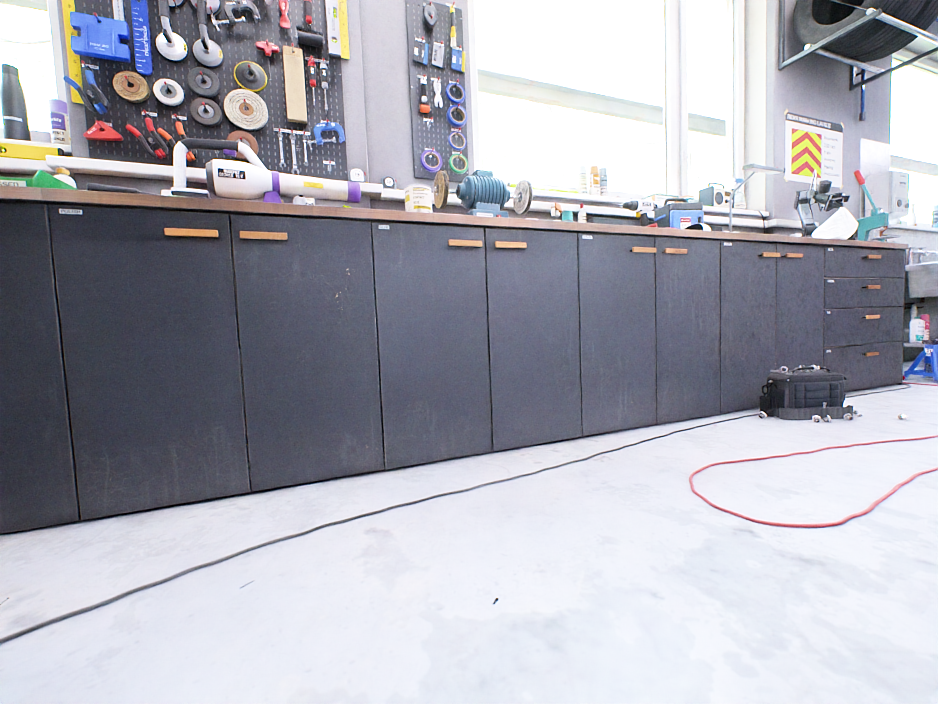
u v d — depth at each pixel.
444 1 2.150
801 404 2.020
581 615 0.741
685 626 0.704
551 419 1.778
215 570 0.930
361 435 1.481
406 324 1.524
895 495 1.163
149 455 1.248
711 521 1.059
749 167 2.553
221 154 1.746
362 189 1.927
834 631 0.680
